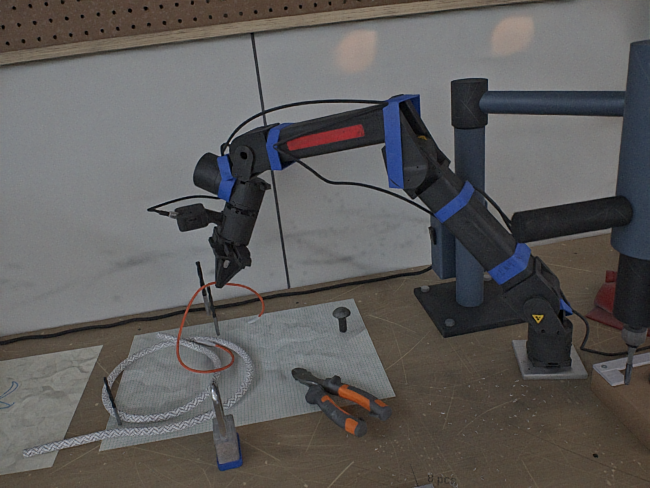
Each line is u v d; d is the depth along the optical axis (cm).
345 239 109.4
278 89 96.4
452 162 106.9
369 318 96.3
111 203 99.2
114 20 85.8
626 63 104.9
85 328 102.7
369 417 72.9
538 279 71.7
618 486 58.1
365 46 96.0
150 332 99.9
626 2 100.3
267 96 96.5
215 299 109.9
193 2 89.0
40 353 96.9
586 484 58.9
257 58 94.0
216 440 65.6
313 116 99.2
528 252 75.1
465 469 62.9
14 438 76.1
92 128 93.8
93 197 98.3
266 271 109.4
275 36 93.0
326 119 75.3
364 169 104.5
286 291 109.2
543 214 44.5
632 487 57.8
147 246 103.4
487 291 97.8
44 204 97.3
